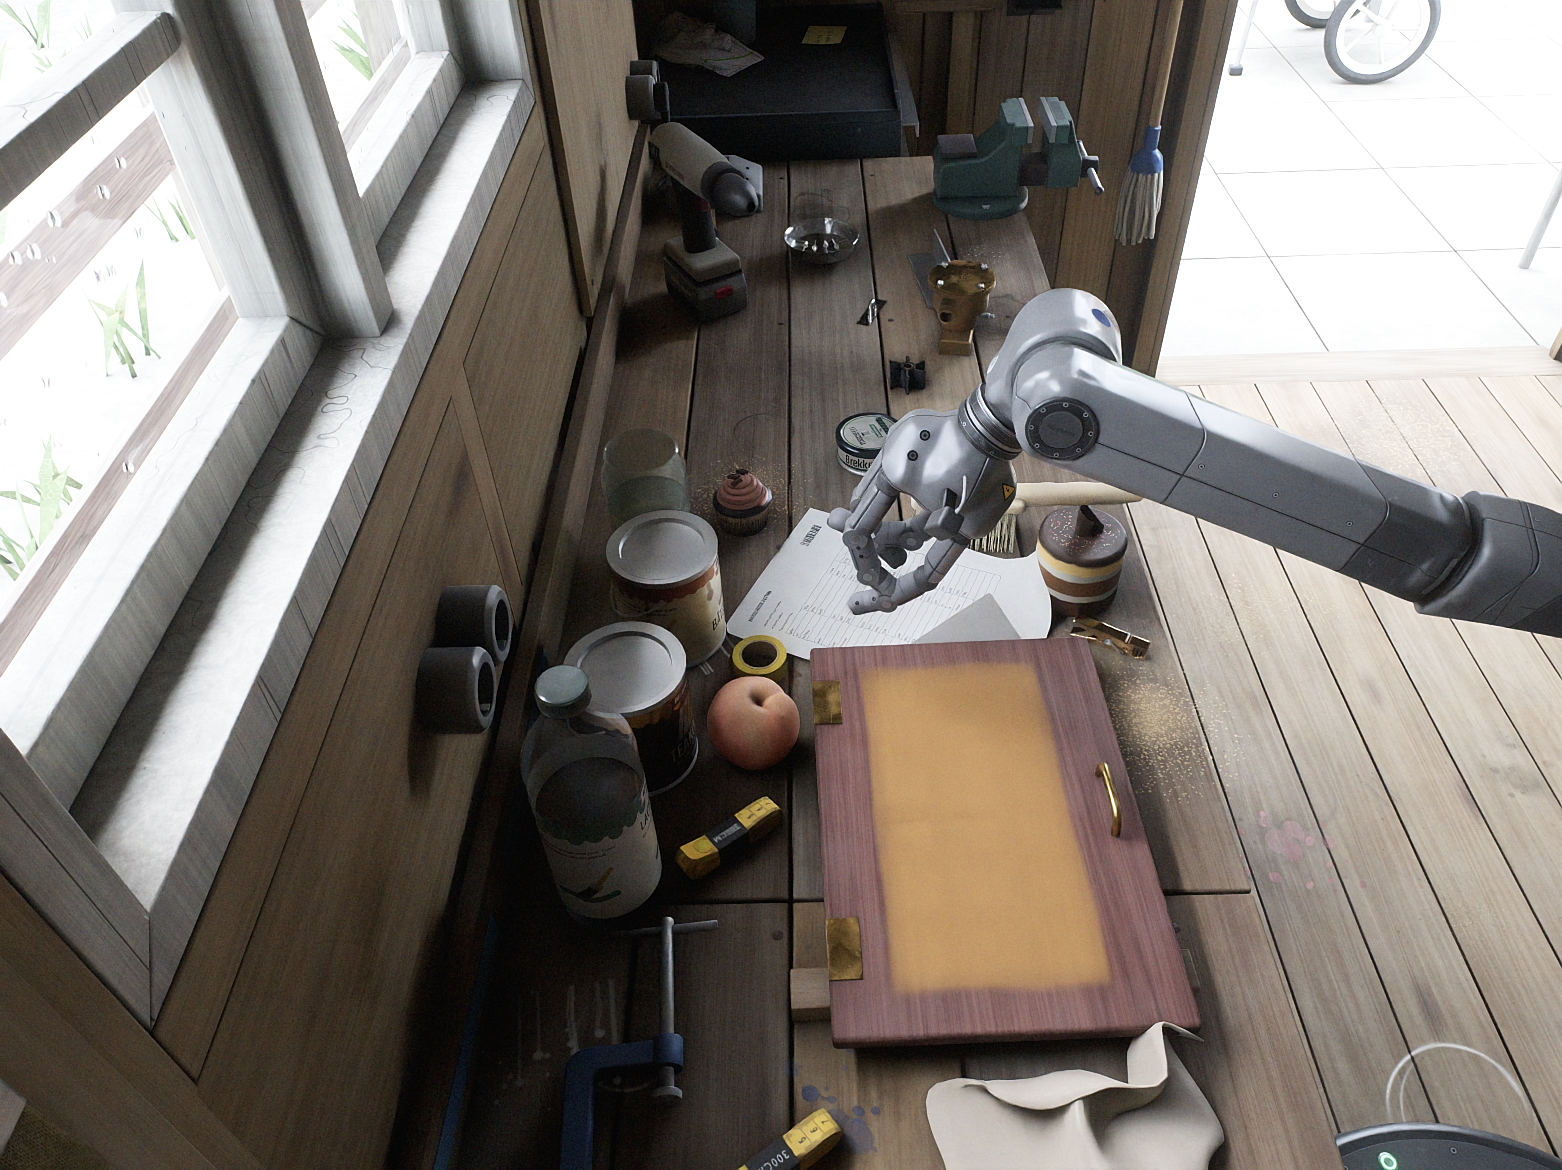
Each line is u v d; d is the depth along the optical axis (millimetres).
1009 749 978
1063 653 1056
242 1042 540
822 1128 770
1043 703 1014
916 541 986
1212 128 4118
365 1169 680
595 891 861
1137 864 893
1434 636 2296
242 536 642
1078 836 913
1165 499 783
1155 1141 762
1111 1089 788
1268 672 2244
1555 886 1885
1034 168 1760
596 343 1411
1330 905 1876
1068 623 1135
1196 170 2575
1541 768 2057
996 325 1542
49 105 511
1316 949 1821
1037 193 2660
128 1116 427
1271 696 2200
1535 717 2141
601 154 1487
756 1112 802
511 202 1077
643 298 1626
